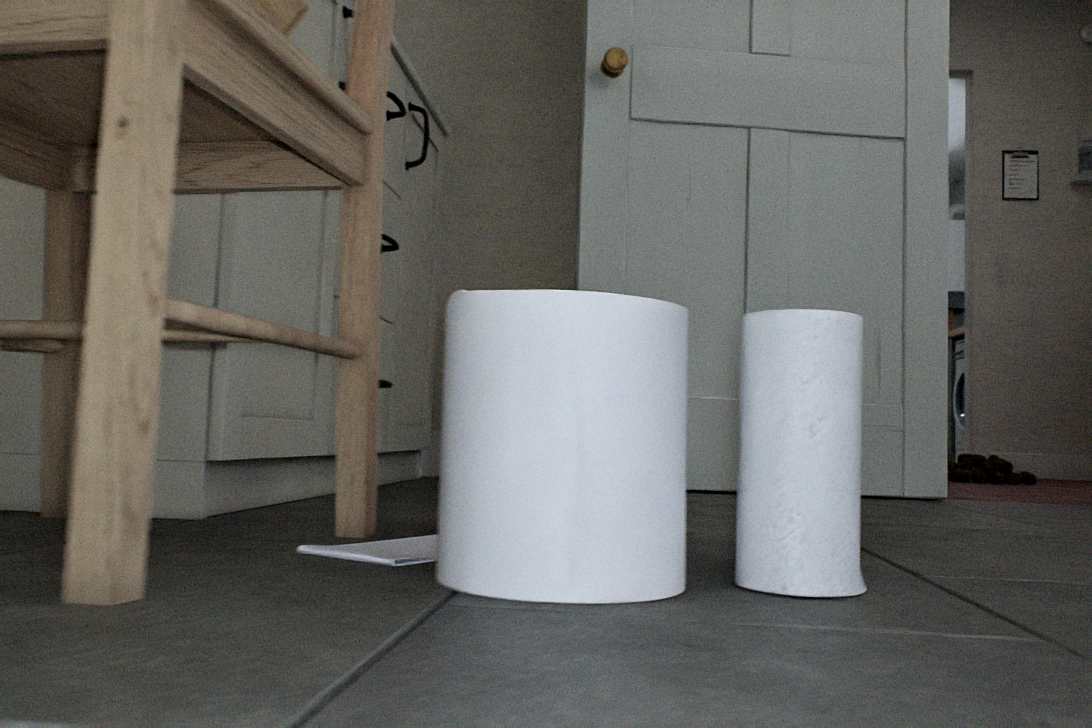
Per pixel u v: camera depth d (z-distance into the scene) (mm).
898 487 2211
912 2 2308
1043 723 419
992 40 4749
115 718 376
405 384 2088
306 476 1547
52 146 1084
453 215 2466
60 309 1108
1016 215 4666
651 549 700
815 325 753
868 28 2299
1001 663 535
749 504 770
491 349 707
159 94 644
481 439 704
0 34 675
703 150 2232
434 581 748
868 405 2219
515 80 2479
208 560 815
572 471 681
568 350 689
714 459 2171
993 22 4756
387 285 1885
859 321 774
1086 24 4677
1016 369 4606
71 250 1106
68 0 665
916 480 2217
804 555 740
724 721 404
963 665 526
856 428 765
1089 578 920
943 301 2258
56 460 1109
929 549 1132
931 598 762
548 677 466
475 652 513
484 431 703
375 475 1057
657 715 409
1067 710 442
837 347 755
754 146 2237
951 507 1987
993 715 429
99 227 630
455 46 2504
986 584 856
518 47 2486
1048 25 4727
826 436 747
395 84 1900
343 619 587
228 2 722
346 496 1033
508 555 683
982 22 4762
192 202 1182
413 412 2170
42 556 802
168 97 654
